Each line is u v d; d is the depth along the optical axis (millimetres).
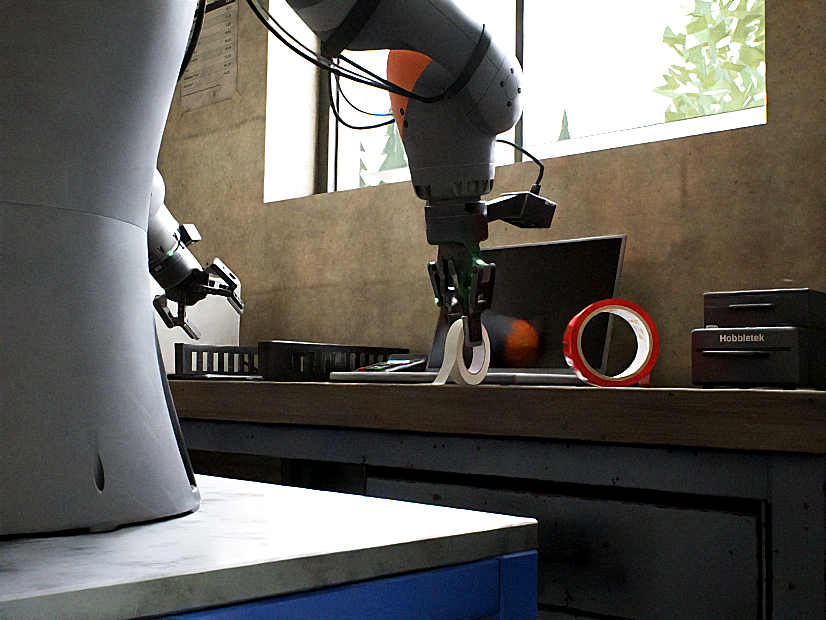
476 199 1168
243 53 2225
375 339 1904
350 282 1958
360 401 1096
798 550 799
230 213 2215
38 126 488
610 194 1595
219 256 2229
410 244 1863
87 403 481
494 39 1093
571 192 1642
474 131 1120
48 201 490
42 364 472
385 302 1894
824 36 1392
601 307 1093
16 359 465
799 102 1408
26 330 472
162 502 503
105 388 493
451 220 1153
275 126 2178
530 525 530
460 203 1157
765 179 1432
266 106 2161
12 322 469
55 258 489
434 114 1113
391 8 1018
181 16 553
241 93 2219
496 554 509
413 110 1126
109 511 470
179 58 568
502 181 1735
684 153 1517
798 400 788
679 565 865
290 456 1193
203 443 1301
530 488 1346
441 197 1149
